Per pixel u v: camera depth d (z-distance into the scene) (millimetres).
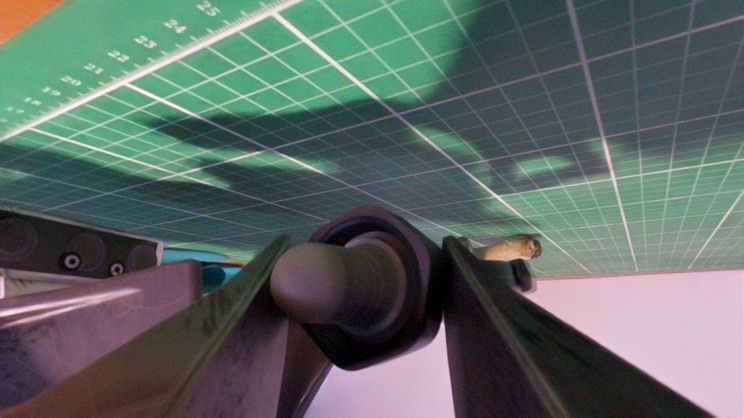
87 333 92
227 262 444
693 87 114
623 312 600
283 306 78
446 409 724
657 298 581
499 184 192
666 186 197
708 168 175
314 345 150
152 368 55
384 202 219
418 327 88
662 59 102
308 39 93
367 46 96
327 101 119
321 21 88
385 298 92
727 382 525
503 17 87
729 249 372
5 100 118
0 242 149
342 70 104
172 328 64
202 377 56
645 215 251
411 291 96
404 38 93
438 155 158
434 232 293
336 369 878
